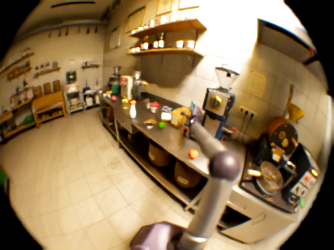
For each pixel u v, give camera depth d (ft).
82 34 6.163
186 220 2.673
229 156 0.740
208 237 0.572
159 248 0.772
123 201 3.135
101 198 2.998
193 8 2.249
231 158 0.720
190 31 2.831
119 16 5.337
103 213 2.485
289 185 0.723
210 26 2.281
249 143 2.584
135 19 4.333
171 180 3.560
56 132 5.597
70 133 5.913
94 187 3.320
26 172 1.886
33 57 3.100
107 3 3.882
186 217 2.784
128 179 4.066
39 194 1.638
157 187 3.921
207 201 0.712
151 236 0.957
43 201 1.527
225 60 2.496
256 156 1.813
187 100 3.969
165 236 0.972
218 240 1.706
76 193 2.767
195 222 0.695
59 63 6.009
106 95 5.276
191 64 3.231
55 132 5.564
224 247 1.334
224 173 0.688
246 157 2.066
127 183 3.883
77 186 3.059
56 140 4.932
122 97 5.288
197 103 3.706
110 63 8.031
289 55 0.777
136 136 5.680
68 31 4.681
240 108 2.556
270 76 1.643
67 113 8.399
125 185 3.780
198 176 3.006
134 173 4.402
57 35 4.083
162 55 4.069
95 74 9.681
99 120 8.023
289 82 1.186
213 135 2.614
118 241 1.685
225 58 2.469
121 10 4.943
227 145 2.619
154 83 4.945
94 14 5.067
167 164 4.043
